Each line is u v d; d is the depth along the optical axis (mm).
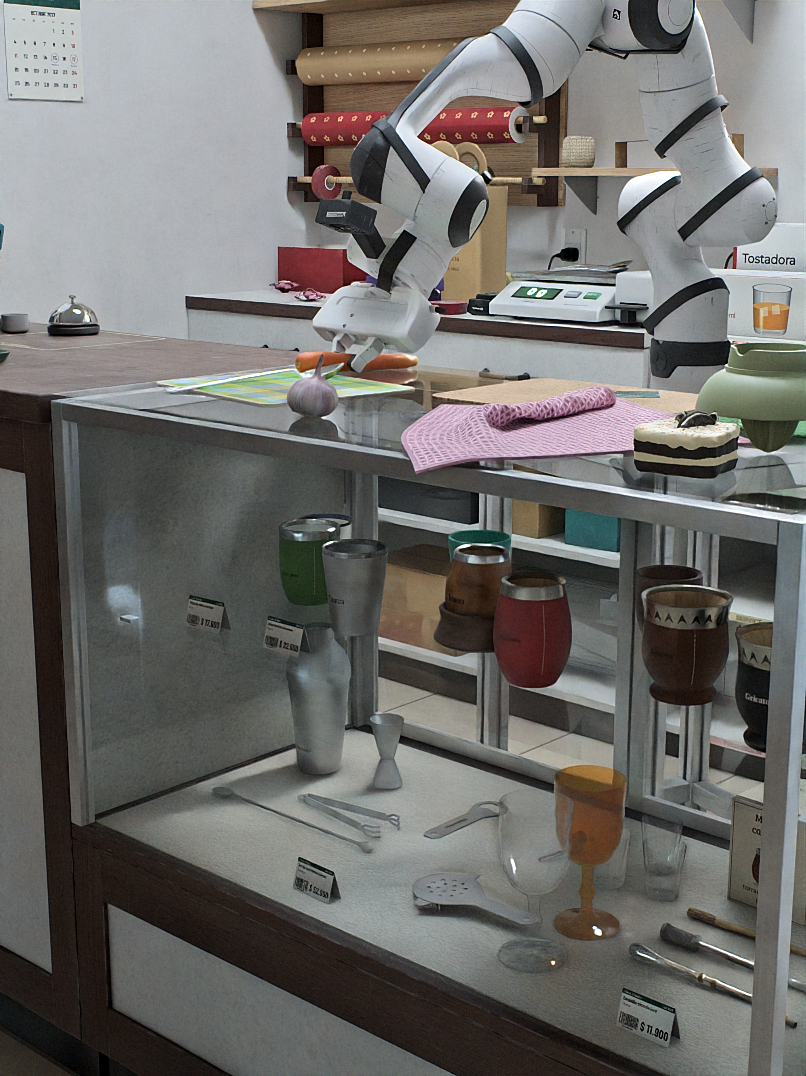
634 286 3212
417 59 3848
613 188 3713
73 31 3692
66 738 1994
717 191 2270
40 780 2065
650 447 1379
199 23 3964
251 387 1935
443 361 3510
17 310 3700
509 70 2062
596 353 3228
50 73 3663
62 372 2093
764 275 3067
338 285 4103
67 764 2002
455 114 3817
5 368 2134
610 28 2144
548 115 3728
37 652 2005
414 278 2096
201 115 4013
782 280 2999
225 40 4033
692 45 2212
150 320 3993
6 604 2050
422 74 3867
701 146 2264
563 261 3834
